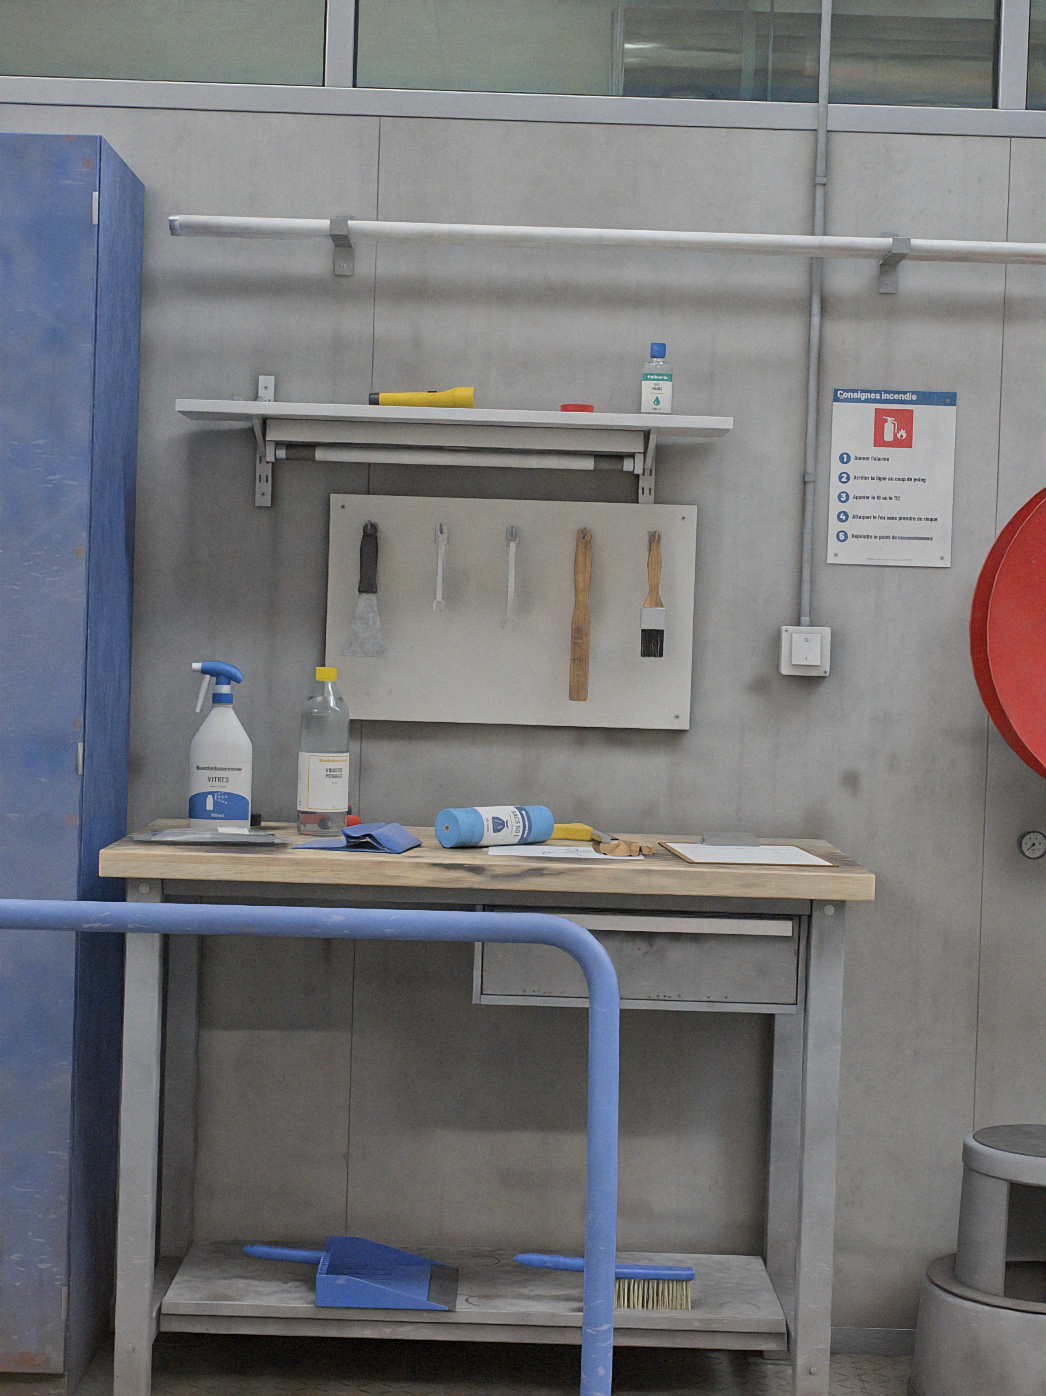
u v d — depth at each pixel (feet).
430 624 13.680
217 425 13.711
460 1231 13.839
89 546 12.312
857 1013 13.814
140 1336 12.091
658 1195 13.838
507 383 13.710
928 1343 12.827
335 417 13.150
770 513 13.735
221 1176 13.826
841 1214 13.845
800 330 13.708
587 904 12.084
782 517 13.736
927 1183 13.842
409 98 13.655
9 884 12.290
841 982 12.057
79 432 12.230
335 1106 13.818
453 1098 13.819
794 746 13.771
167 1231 13.596
